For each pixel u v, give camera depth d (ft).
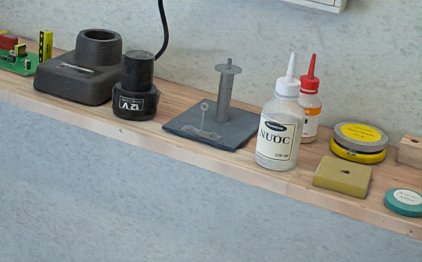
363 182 2.260
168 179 3.150
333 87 2.716
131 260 3.367
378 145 2.463
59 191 3.432
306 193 2.246
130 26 3.011
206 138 2.443
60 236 3.512
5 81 2.726
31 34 3.238
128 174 3.233
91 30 2.837
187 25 2.899
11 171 3.525
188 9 2.877
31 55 3.014
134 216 3.286
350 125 2.594
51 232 3.529
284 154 2.302
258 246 3.054
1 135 3.486
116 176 3.265
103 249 3.420
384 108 2.657
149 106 2.544
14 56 2.858
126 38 3.036
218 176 3.039
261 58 2.805
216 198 3.074
